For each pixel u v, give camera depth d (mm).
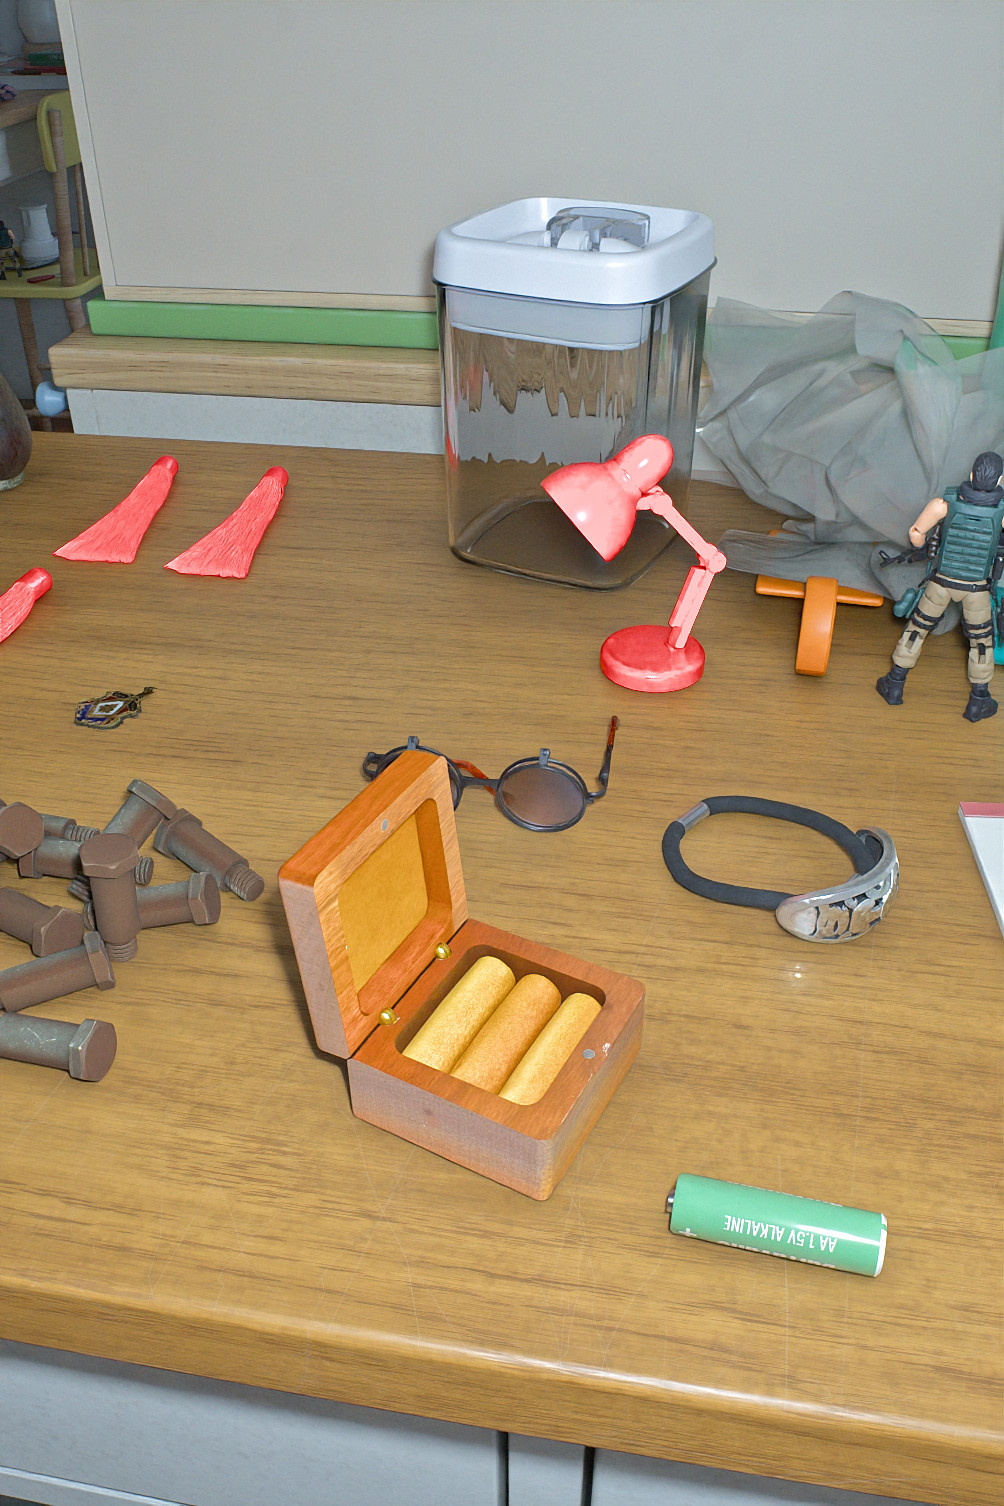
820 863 422
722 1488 356
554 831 436
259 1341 293
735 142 663
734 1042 358
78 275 2413
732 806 442
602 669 523
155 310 769
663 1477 358
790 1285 295
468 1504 389
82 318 2381
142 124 712
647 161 676
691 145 668
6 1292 303
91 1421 404
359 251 731
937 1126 333
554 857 426
